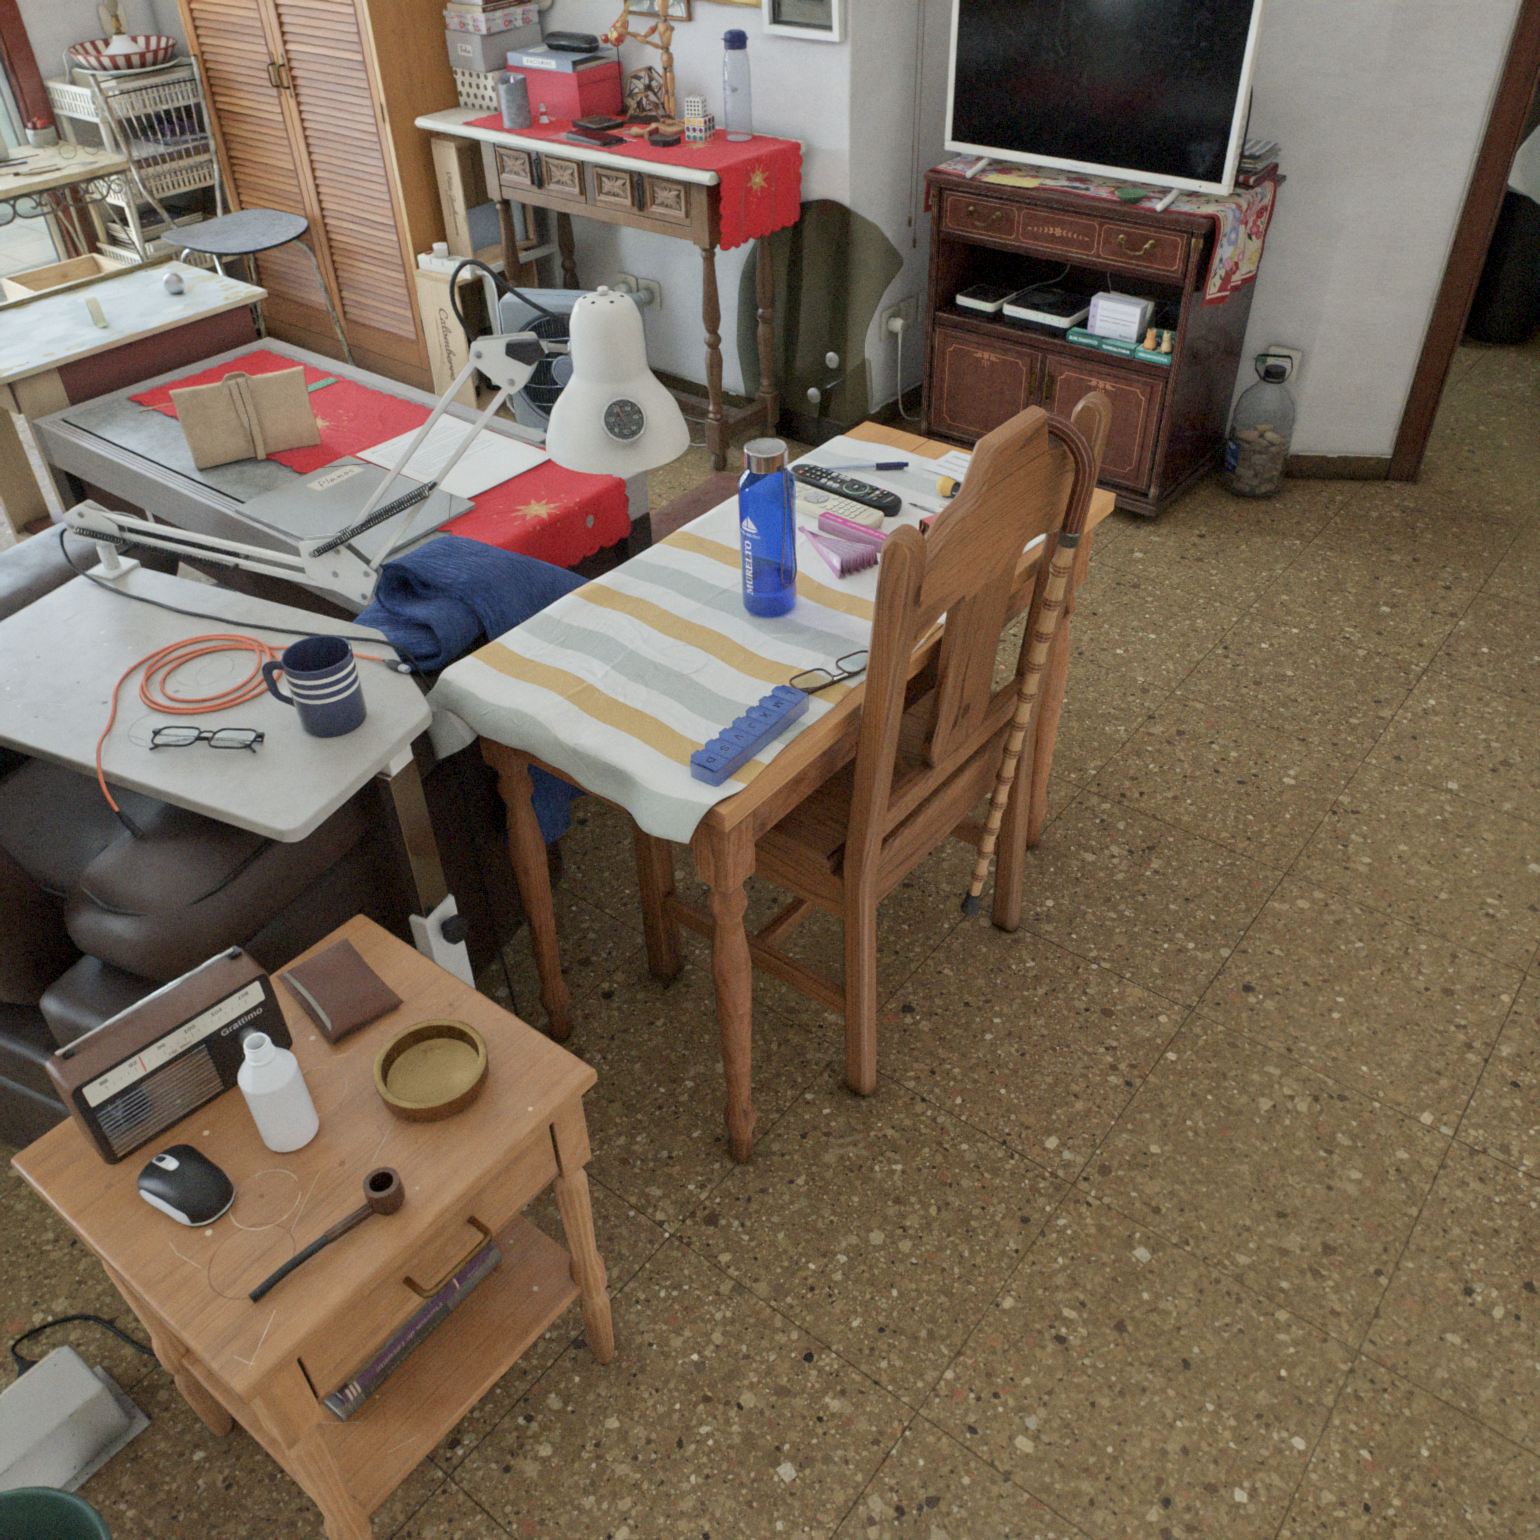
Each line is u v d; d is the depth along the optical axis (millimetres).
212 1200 1195
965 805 1939
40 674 1666
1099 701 2768
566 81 3457
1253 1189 1847
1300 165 3152
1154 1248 1779
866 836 1660
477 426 1573
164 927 1426
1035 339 3278
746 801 1453
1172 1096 1974
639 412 1452
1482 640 2921
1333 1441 1576
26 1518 1333
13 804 1840
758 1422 1607
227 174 4194
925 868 2376
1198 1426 1593
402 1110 1271
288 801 1458
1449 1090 1972
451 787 1828
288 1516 1532
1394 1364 1648
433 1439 1407
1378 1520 1506
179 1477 1569
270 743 1542
